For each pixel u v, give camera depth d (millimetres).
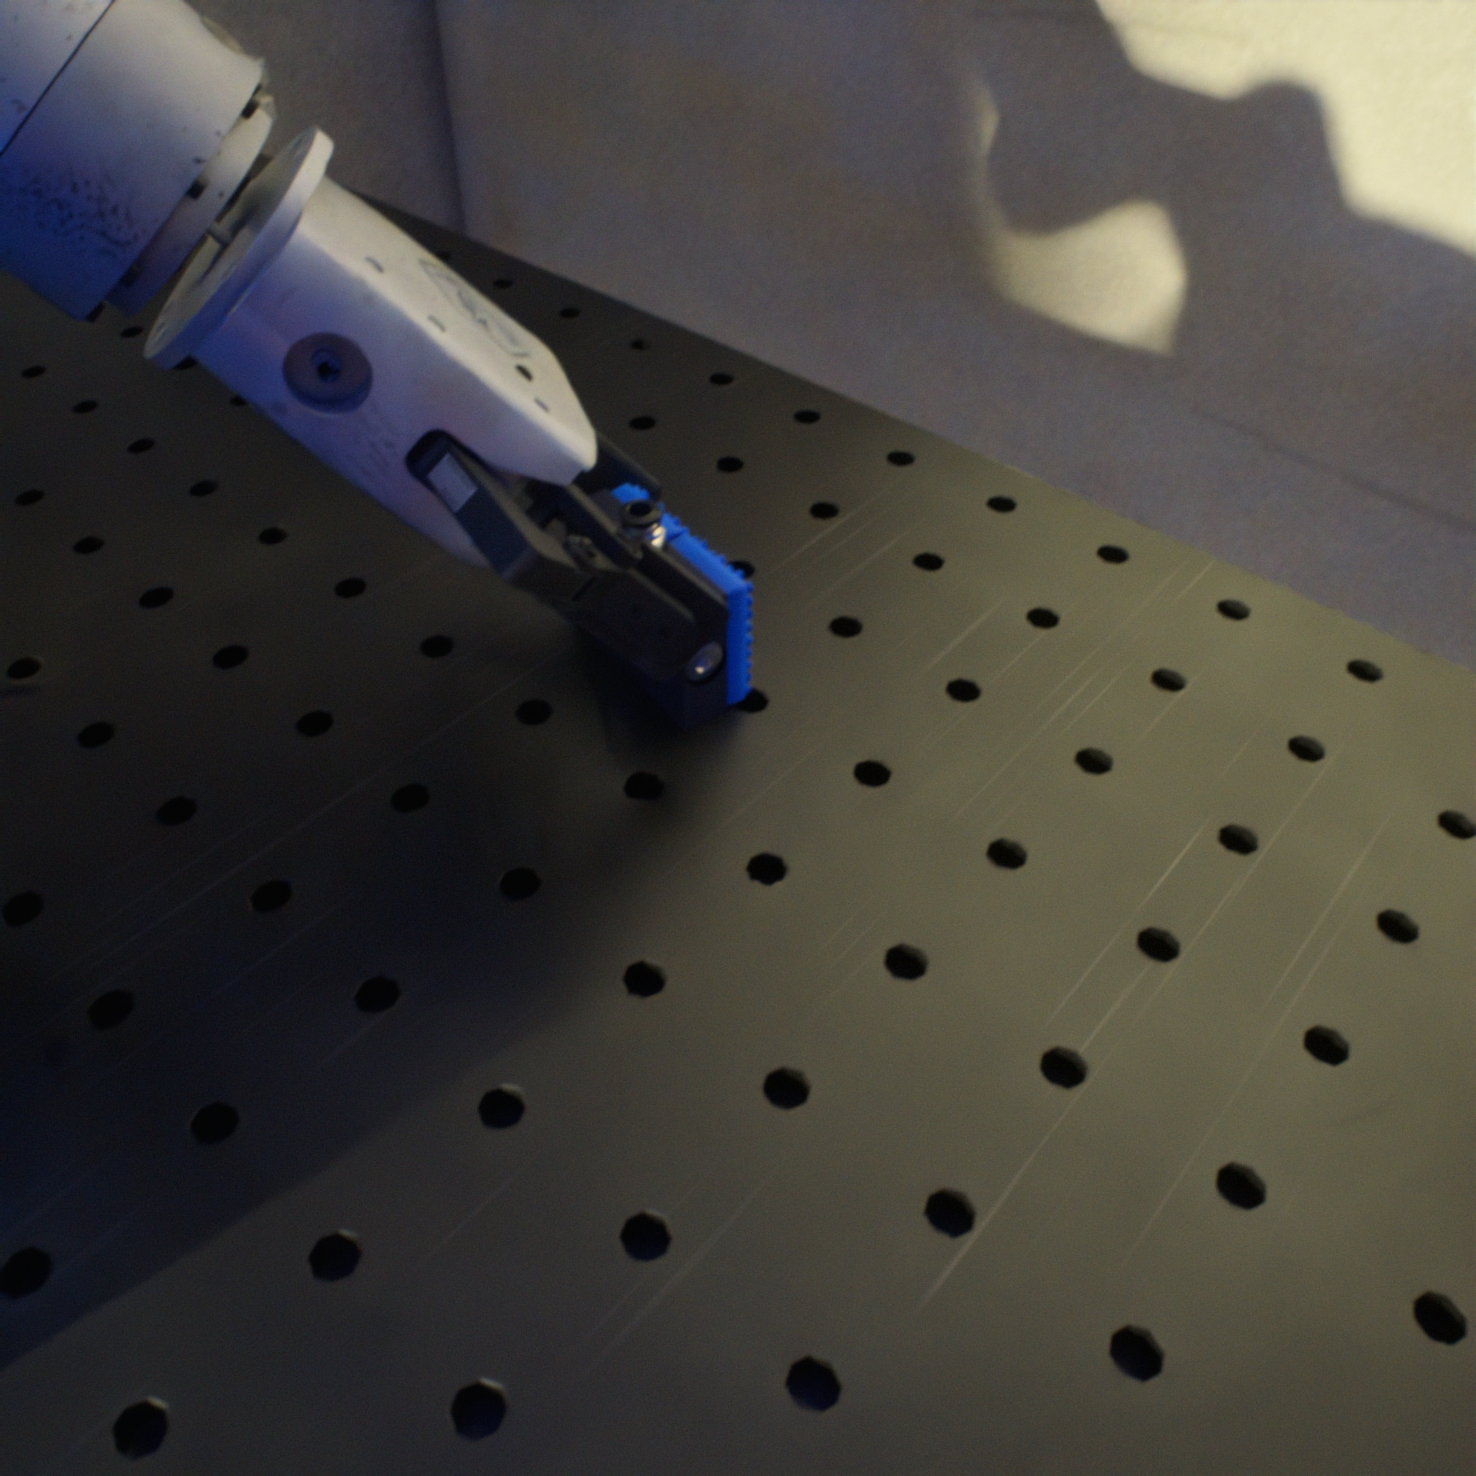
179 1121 318
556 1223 300
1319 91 733
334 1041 335
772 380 588
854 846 386
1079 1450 265
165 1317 283
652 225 1162
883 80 923
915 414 1077
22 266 291
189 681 437
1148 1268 293
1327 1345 280
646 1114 321
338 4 1116
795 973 353
